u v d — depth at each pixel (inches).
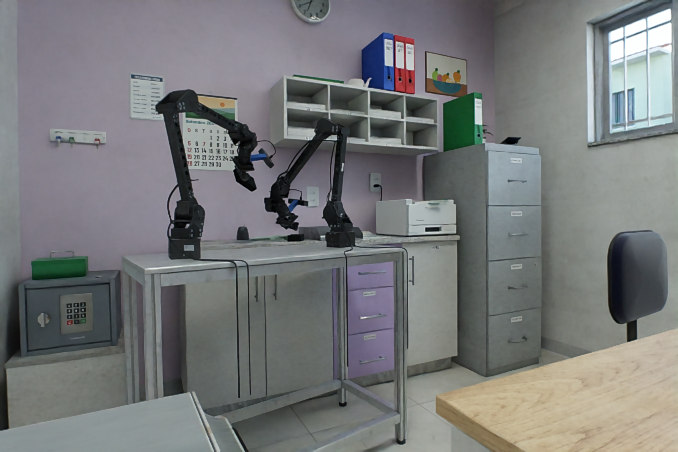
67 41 74.91
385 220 97.06
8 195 66.50
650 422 16.64
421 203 90.03
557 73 104.25
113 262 78.80
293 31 94.68
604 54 97.47
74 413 62.74
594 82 98.27
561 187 104.02
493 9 123.08
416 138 108.32
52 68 73.93
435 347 92.96
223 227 88.11
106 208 78.17
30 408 60.18
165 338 83.13
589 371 22.24
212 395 71.01
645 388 19.89
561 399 18.97
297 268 53.07
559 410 17.91
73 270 67.77
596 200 95.74
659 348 25.68
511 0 116.93
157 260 49.97
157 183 82.17
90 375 63.69
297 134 85.02
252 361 74.12
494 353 91.48
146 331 42.07
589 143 96.30
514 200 93.74
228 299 72.10
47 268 65.97
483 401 18.95
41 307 62.73
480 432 17.00
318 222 98.06
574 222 100.95
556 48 104.30
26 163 72.39
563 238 103.78
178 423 20.08
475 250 93.89
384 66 92.68
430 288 92.10
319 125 68.70
